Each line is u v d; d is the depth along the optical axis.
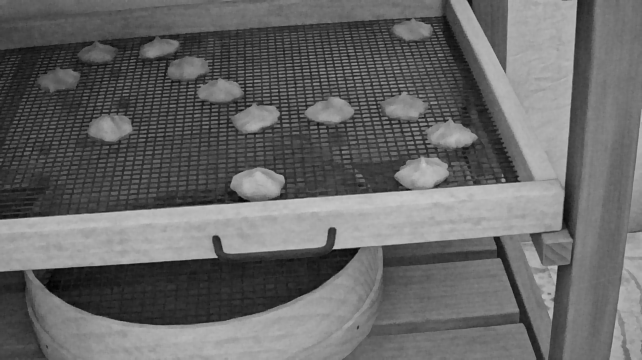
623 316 1.137
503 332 0.905
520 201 0.733
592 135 0.696
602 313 0.772
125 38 1.071
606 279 0.757
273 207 0.730
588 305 0.767
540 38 1.141
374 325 0.926
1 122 0.920
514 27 1.132
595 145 0.700
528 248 1.260
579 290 0.760
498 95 0.864
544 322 0.939
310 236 0.735
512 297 0.947
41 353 0.918
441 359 0.879
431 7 1.077
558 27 1.135
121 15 1.059
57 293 0.982
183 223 0.723
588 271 0.752
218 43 1.043
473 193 0.734
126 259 0.735
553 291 1.184
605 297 0.765
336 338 0.869
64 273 0.989
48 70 1.012
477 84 0.940
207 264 1.014
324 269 1.014
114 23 1.062
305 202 0.734
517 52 1.147
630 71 0.674
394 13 1.078
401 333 0.932
